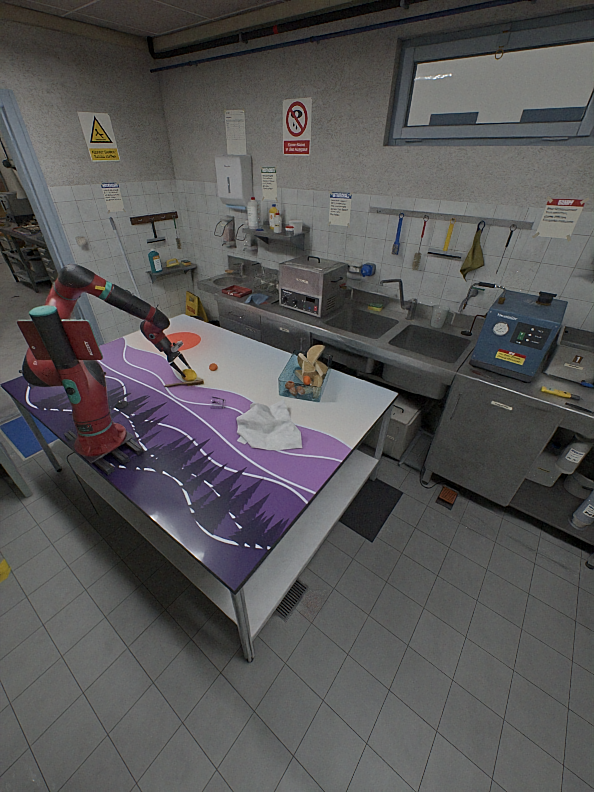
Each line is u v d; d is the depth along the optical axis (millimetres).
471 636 1558
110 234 2911
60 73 2292
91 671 1445
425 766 1227
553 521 1862
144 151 2878
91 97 2468
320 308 2229
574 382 1660
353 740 1280
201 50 2364
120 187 2836
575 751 1260
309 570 1799
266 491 1318
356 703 1366
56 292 1471
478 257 1911
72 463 2102
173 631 1567
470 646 1527
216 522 1207
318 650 1511
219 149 2712
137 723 1315
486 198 1802
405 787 1186
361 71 1883
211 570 1068
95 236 2825
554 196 1636
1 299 5024
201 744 1269
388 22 1666
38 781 1192
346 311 2429
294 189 2468
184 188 3157
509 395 1616
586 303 1748
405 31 1693
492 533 1981
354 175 2164
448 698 1381
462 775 1210
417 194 1994
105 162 2686
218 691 1394
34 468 2364
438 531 1990
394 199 2083
